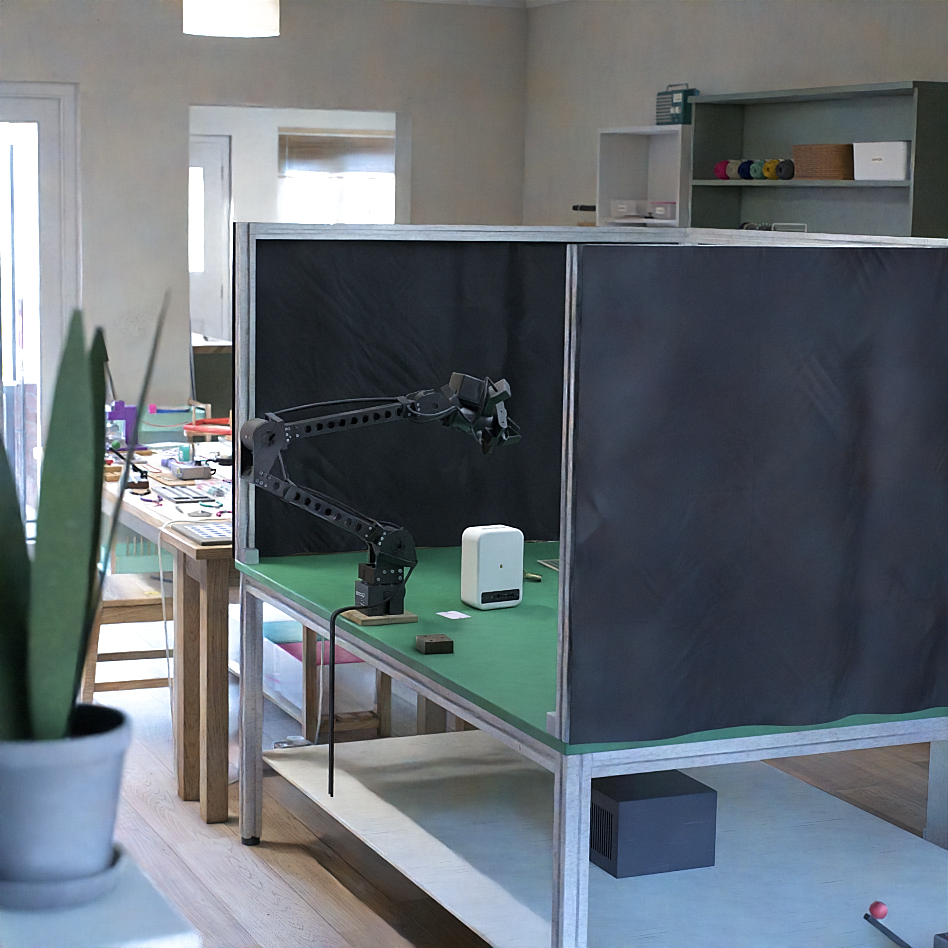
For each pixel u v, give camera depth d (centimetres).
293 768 521.7
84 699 622.2
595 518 352.1
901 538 377.7
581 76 897.6
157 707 676.1
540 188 939.1
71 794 158.2
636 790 448.2
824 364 365.1
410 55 924.3
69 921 157.3
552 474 564.1
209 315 1404.5
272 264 525.0
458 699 402.2
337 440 538.4
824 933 411.2
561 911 363.7
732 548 365.0
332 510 448.8
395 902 494.4
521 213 956.0
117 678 715.2
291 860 524.1
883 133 693.5
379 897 497.8
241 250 515.5
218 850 530.9
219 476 673.8
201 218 1395.6
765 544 367.5
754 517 366.2
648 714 359.5
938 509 381.3
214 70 889.5
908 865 454.2
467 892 431.5
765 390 363.3
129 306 887.9
